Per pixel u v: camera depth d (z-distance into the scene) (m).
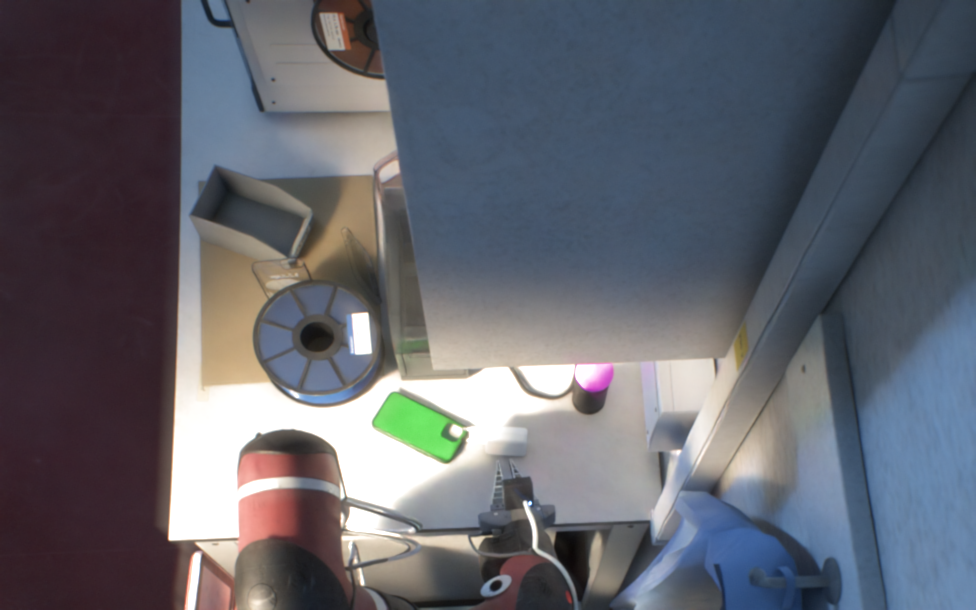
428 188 0.805
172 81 2.996
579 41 0.670
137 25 3.044
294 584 1.032
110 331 2.776
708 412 1.149
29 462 2.669
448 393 1.757
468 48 0.671
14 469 2.664
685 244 0.898
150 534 2.617
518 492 1.478
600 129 0.749
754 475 1.133
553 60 0.684
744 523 0.936
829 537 0.834
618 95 0.718
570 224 0.860
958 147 0.644
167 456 2.677
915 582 0.723
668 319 1.027
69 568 2.591
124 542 2.610
